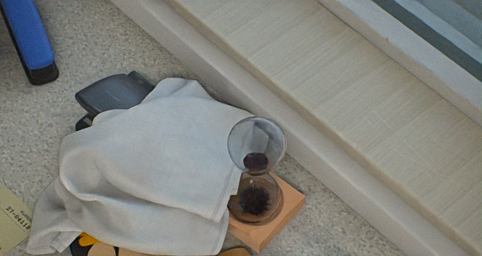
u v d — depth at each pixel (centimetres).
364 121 111.2
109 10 128.5
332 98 112.8
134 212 102.5
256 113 116.8
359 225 111.9
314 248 110.1
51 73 121.4
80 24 127.1
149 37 126.2
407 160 108.4
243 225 108.9
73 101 120.2
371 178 109.8
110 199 103.1
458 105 112.3
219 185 106.6
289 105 114.5
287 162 116.3
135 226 102.2
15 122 118.3
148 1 123.3
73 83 121.8
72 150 104.3
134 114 108.2
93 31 126.5
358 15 116.9
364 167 109.9
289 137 114.1
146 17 123.9
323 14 119.8
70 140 106.3
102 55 124.3
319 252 109.8
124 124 107.0
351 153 110.3
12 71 122.5
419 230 106.3
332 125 110.7
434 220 105.5
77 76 122.4
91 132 106.1
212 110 114.6
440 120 111.6
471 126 111.2
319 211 112.8
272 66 115.1
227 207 111.3
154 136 107.1
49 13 127.9
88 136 105.6
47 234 106.6
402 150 109.1
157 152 106.5
